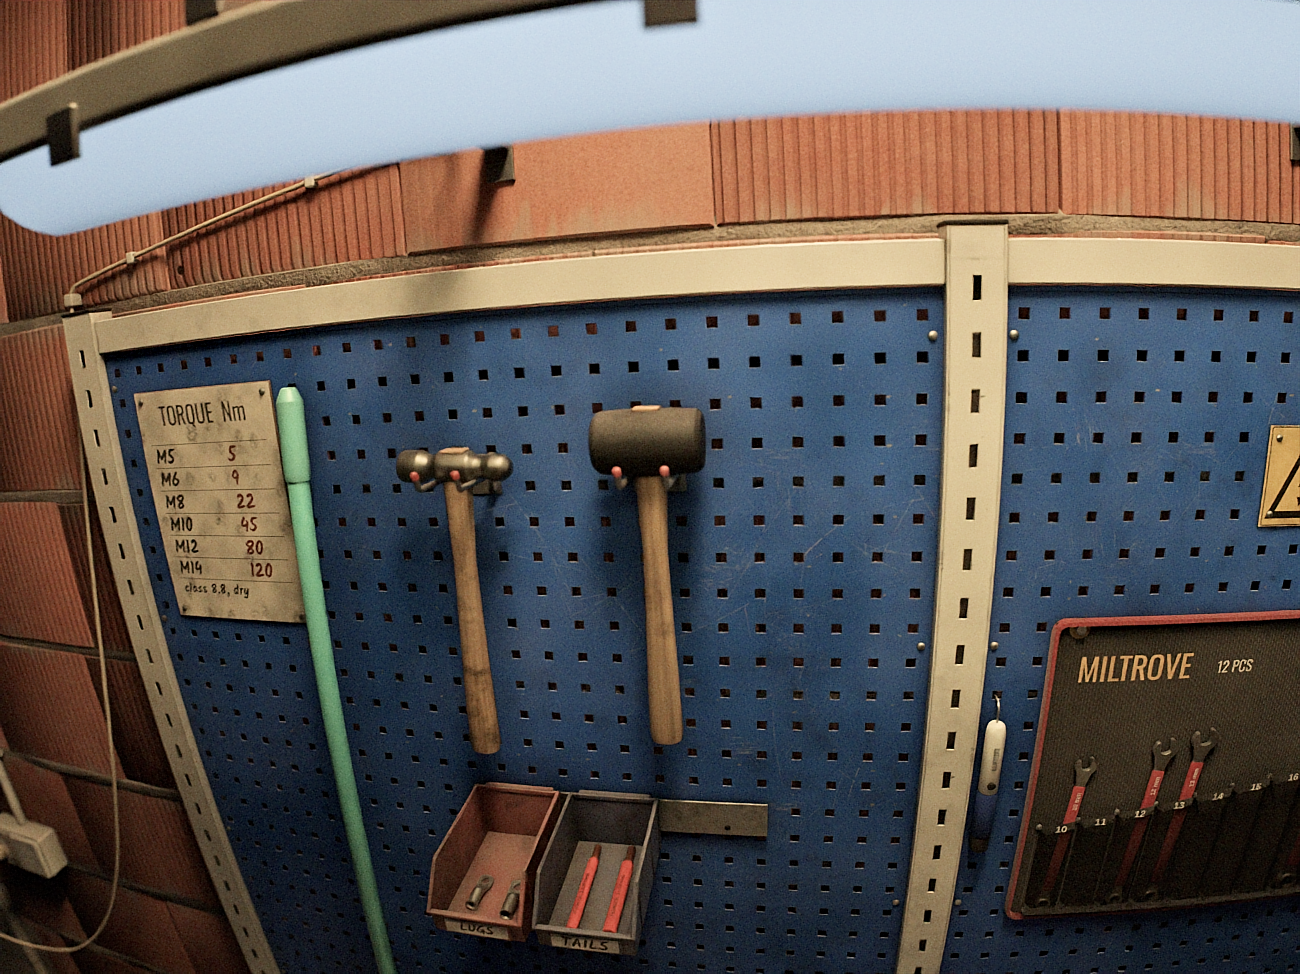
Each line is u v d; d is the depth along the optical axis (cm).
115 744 103.2
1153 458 61.7
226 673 87.7
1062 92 27.5
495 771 83.5
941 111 61.6
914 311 62.5
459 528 69.6
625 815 80.5
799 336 64.9
